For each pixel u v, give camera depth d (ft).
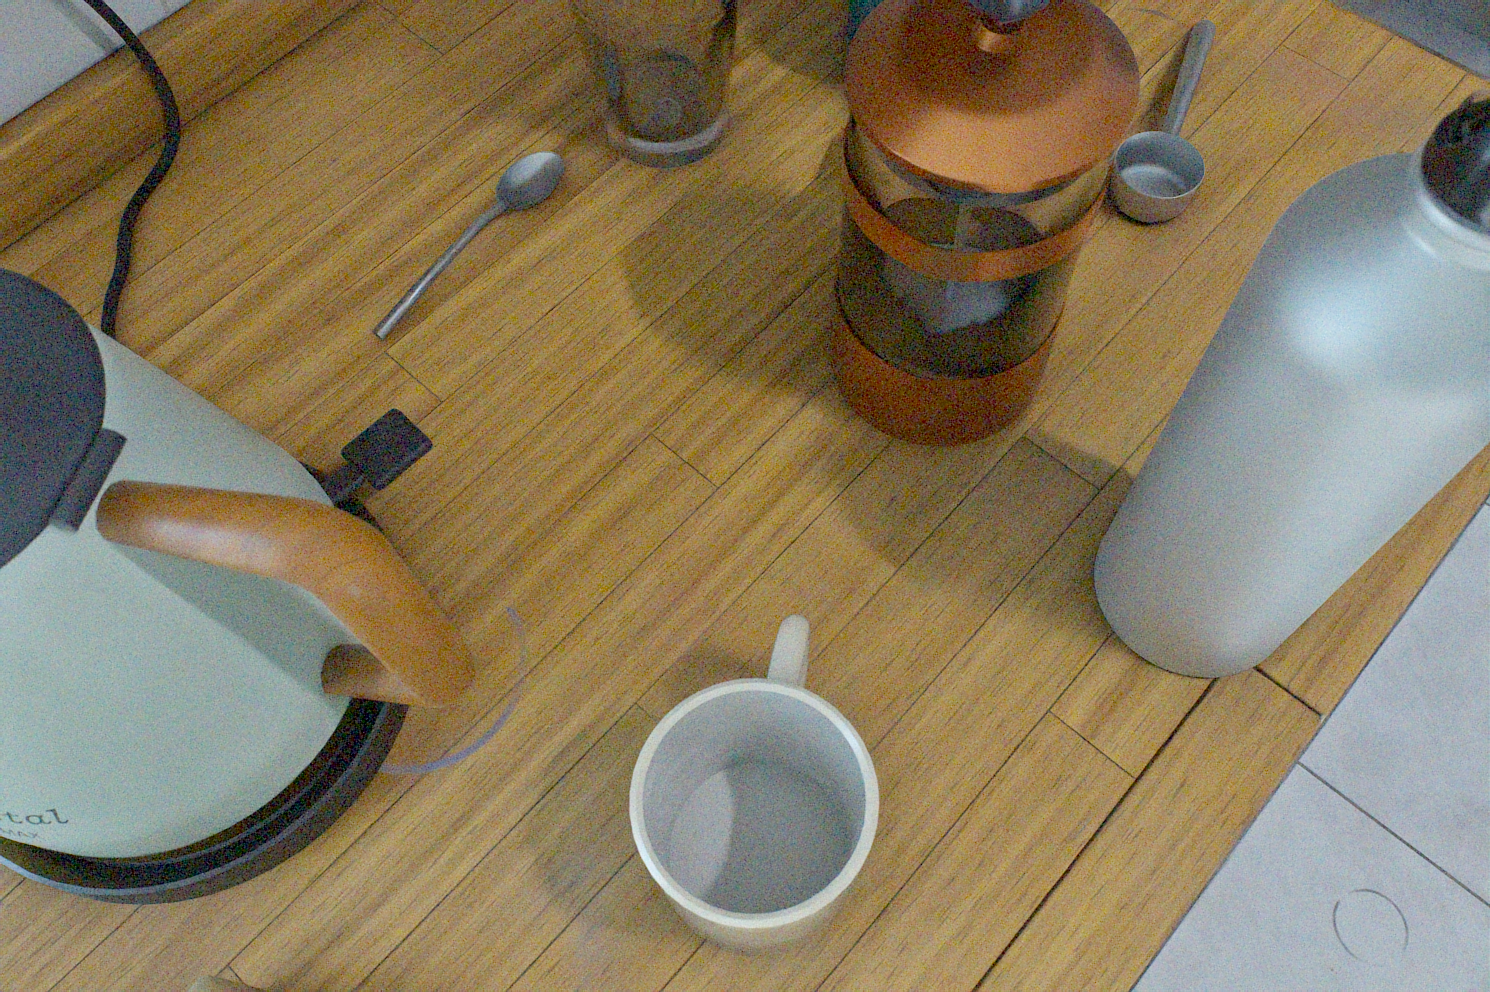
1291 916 4.331
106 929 1.495
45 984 1.468
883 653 1.631
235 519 1.042
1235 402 1.167
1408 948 4.273
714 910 1.208
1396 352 0.992
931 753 1.569
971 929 1.470
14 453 1.049
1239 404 1.161
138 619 1.163
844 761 1.347
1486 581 4.887
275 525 1.030
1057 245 1.406
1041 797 1.540
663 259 1.938
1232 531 1.282
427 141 2.063
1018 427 1.783
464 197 2.007
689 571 1.692
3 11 1.798
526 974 1.460
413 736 1.596
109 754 1.233
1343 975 4.239
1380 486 1.125
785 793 1.530
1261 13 2.151
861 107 1.326
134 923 1.497
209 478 1.239
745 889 1.479
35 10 1.832
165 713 1.241
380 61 2.150
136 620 1.162
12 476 1.040
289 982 1.462
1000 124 1.268
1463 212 0.922
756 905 1.470
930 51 1.305
